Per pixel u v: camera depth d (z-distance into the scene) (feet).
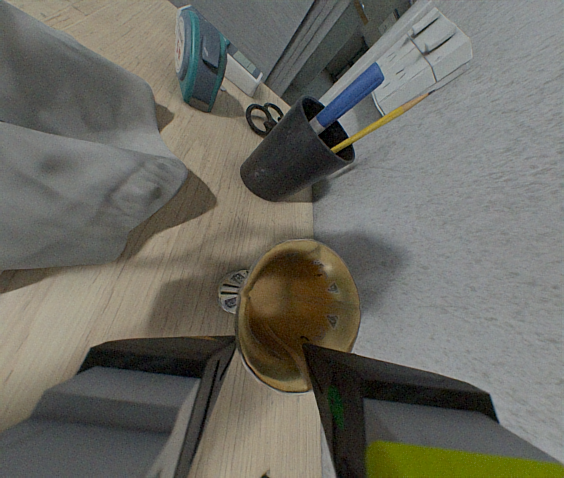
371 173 0.675
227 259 0.501
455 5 0.623
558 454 0.256
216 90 0.558
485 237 0.384
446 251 0.428
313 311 0.389
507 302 0.334
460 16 0.594
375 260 0.557
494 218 0.382
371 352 0.484
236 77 0.758
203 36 0.447
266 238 0.620
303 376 0.238
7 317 0.255
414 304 0.444
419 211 0.503
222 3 2.185
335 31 5.710
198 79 0.516
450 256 0.419
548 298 0.302
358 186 0.705
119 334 0.321
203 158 0.559
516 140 0.394
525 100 0.403
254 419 0.415
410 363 0.414
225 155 0.622
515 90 0.423
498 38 0.486
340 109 0.424
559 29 0.397
